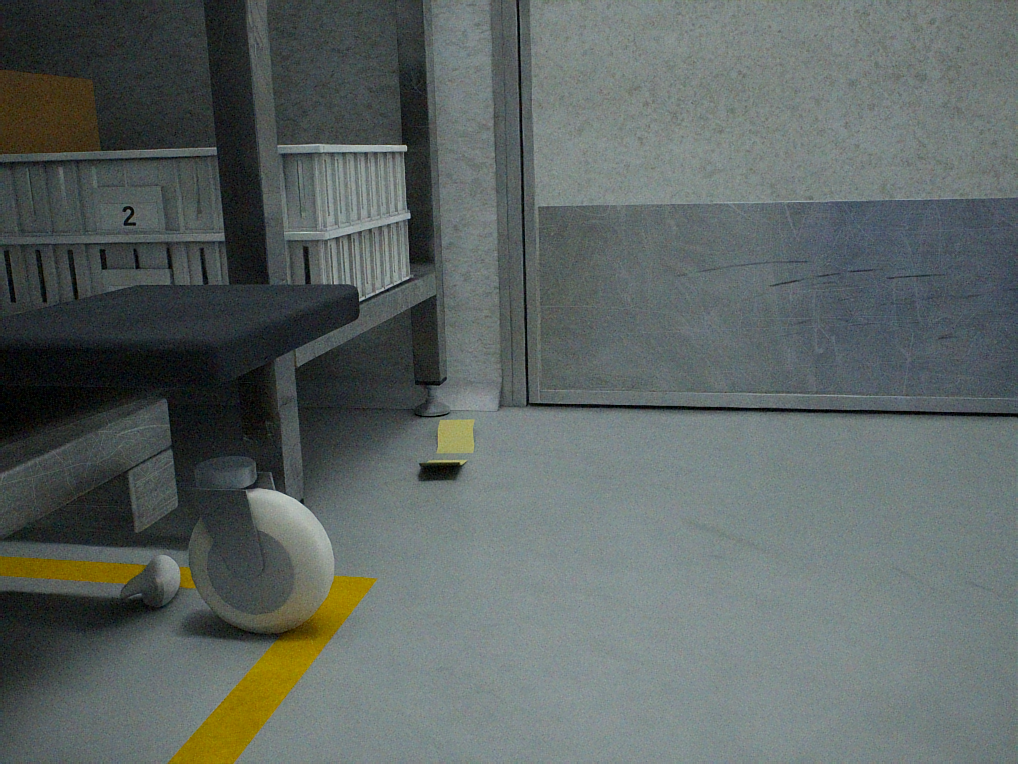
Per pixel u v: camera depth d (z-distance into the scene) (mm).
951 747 594
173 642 752
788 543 904
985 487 1035
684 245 1322
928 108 1229
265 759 602
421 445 1244
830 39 1233
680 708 643
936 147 1237
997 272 1253
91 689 688
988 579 818
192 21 1394
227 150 816
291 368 880
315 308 285
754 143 1278
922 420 1289
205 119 1422
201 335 233
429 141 1295
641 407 1396
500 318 1401
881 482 1059
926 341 1289
